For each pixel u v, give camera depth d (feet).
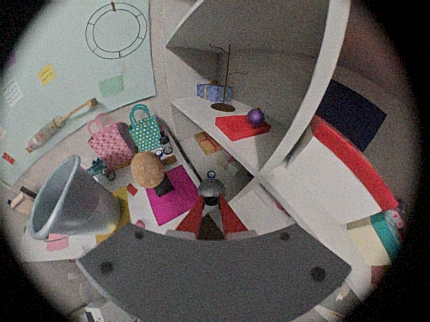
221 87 1.314
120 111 1.217
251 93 1.335
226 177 1.718
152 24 0.483
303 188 0.377
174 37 0.606
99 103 0.824
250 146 0.658
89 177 0.498
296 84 0.655
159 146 1.764
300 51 0.340
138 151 1.683
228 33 0.520
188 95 1.778
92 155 1.173
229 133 0.678
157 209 0.951
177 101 1.527
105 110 0.967
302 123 0.209
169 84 1.402
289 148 0.289
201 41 0.790
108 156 1.143
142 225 0.710
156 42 0.768
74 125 0.619
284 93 0.864
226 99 1.559
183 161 1.559
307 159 0.348
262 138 0.750
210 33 0.559
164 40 0.771
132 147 1.596
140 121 1.448
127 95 1.098
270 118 1.181
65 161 0.327
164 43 0.817
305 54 0.332
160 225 0.810
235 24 0.339
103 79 0.654
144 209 0.921
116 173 1.239
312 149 0.308
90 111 0.766
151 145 1.629
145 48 0.733
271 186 0.426
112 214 0.622
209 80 1.760
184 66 1.286
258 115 0.724
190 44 0.888
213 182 0.558
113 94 0.919
